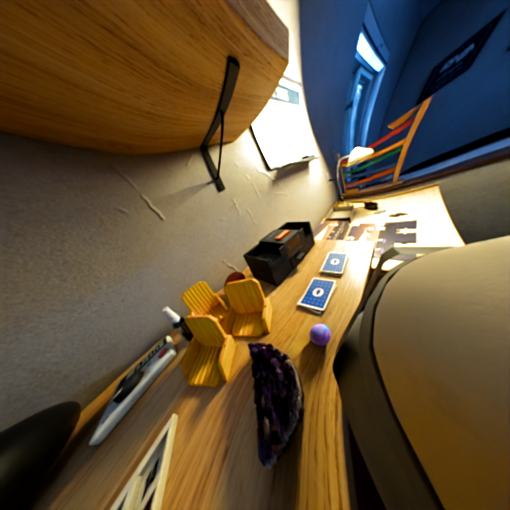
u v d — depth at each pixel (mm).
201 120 274
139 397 239
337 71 1005
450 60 2478
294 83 664
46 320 255
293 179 720
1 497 202
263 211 592
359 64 1537
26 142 240
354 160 681
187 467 164
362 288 243
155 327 345
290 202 708
